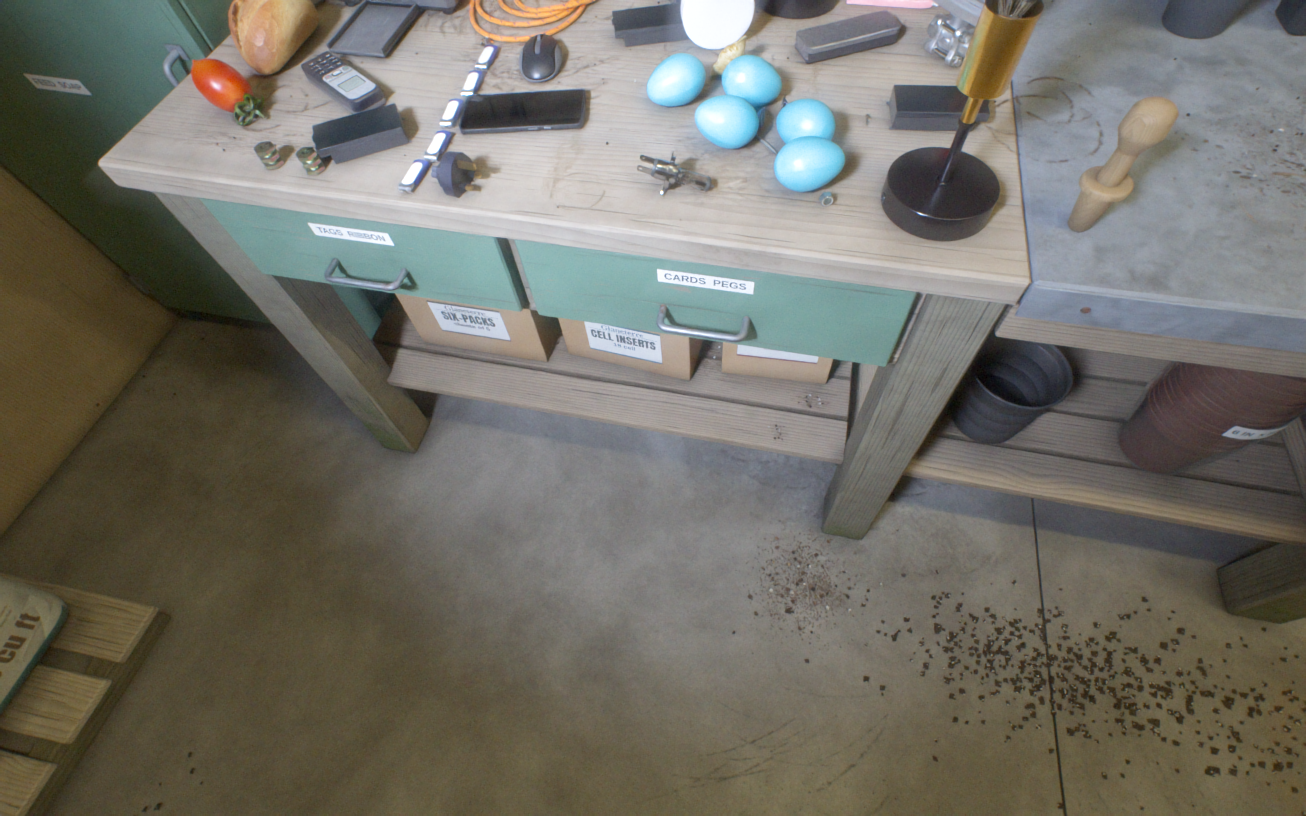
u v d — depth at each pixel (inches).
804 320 31.60
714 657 50.69
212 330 71.37
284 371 67.84
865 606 52.18
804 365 50.79
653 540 56.02
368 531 57.76
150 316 69.13
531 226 29.73
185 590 55.76
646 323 34.67
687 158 31.06
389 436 59.21
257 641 53.13
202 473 61.80
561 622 52.70
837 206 28.80
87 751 49.61
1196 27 33.43
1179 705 47.56
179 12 38.00
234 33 35.20
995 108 31.91
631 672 50.40
